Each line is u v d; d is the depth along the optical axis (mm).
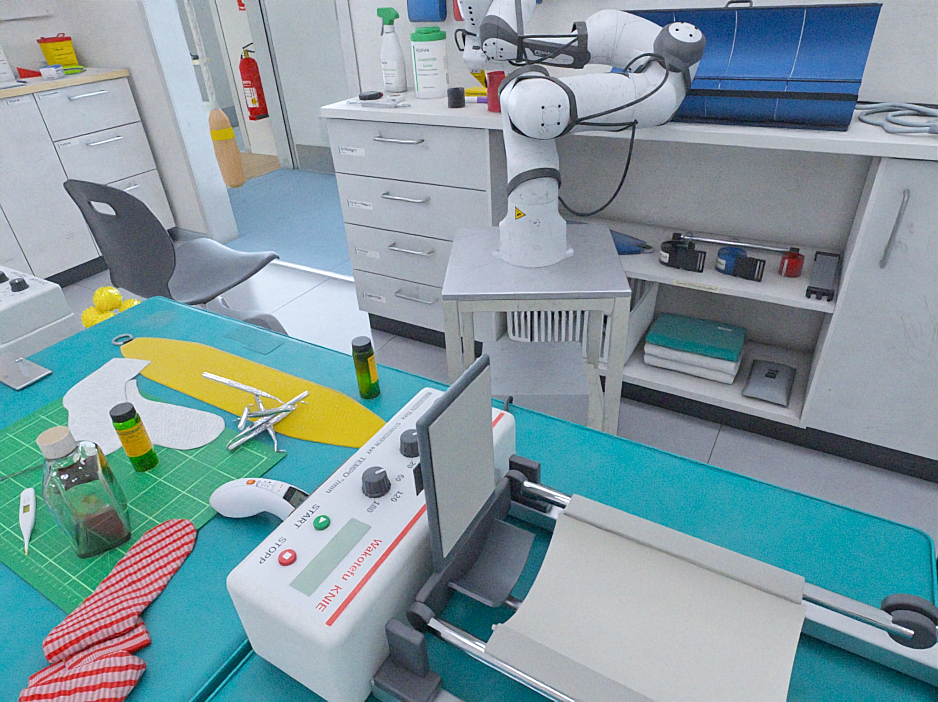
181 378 1028
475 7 1376
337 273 2895
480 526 600
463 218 1865
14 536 745
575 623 551
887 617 491
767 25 1458
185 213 3279
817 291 1485
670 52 1208
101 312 2512
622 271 1294
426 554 577
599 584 575
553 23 1814
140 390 1003
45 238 2769
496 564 605
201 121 3027
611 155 1902
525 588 643
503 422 687
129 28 2791
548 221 1303
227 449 861
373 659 534
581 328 2081
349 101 1935
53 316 1249
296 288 2787
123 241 1645
